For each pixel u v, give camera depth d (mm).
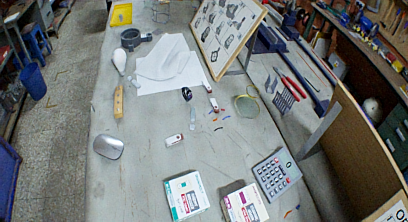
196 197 427
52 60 1946
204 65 795
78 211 1018
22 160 1106
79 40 2261
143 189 448
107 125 551
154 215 411
